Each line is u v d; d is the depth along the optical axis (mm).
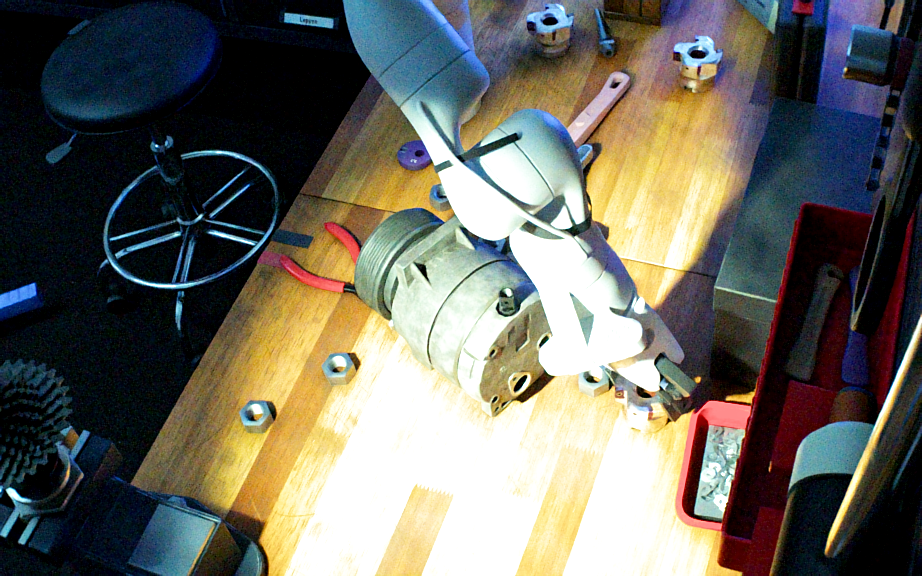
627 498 1089
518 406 1169
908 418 254
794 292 852
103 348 2369
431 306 1088
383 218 1354
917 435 256
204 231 2302
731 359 1122
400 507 1111
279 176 2451
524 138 850
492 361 1068
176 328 2217
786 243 1068
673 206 1314
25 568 2055
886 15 1045
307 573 1077
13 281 2523
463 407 1176
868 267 426
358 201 1376
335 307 1278
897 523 293
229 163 2677
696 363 1176
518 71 1492
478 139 1420
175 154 2152
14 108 2922
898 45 446
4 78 3021
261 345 1256
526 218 860
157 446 1188
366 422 1178
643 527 1067
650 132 1394
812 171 1122
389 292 1145
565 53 1502
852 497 294
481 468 1129
